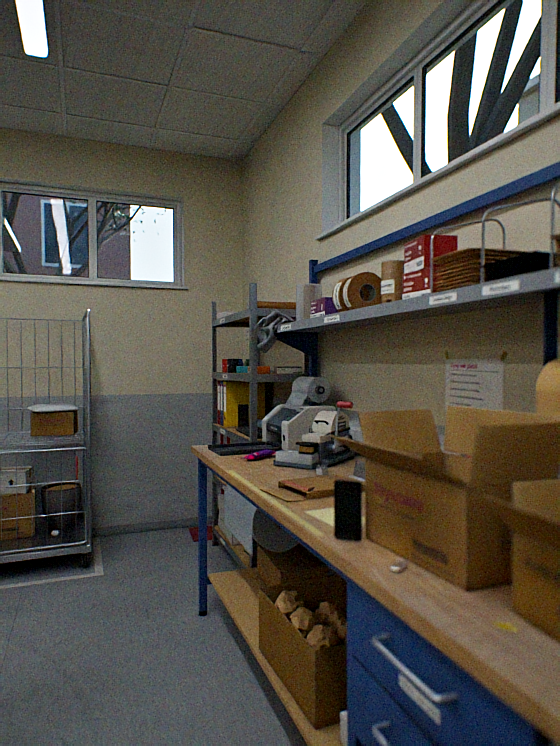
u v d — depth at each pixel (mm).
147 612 2933
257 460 2458
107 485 4253
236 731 1991
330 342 2999
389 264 2075
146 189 4316
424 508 1149
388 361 2436
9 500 3640
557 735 681
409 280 1845
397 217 2360
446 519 1088
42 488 3881
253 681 2298
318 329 2843
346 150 3070
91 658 2484
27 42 2812
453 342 2013
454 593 1036
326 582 2231
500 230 1787
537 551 895
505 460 1061
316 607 2216
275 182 3817
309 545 1404
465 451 1379
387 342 2443
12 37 2889
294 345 3055
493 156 1817
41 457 4088
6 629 2764
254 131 4012
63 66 3181
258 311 3089
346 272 2813
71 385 4151
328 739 1625
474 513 1043
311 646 1686
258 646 2150
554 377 1278
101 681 2306
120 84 3351
